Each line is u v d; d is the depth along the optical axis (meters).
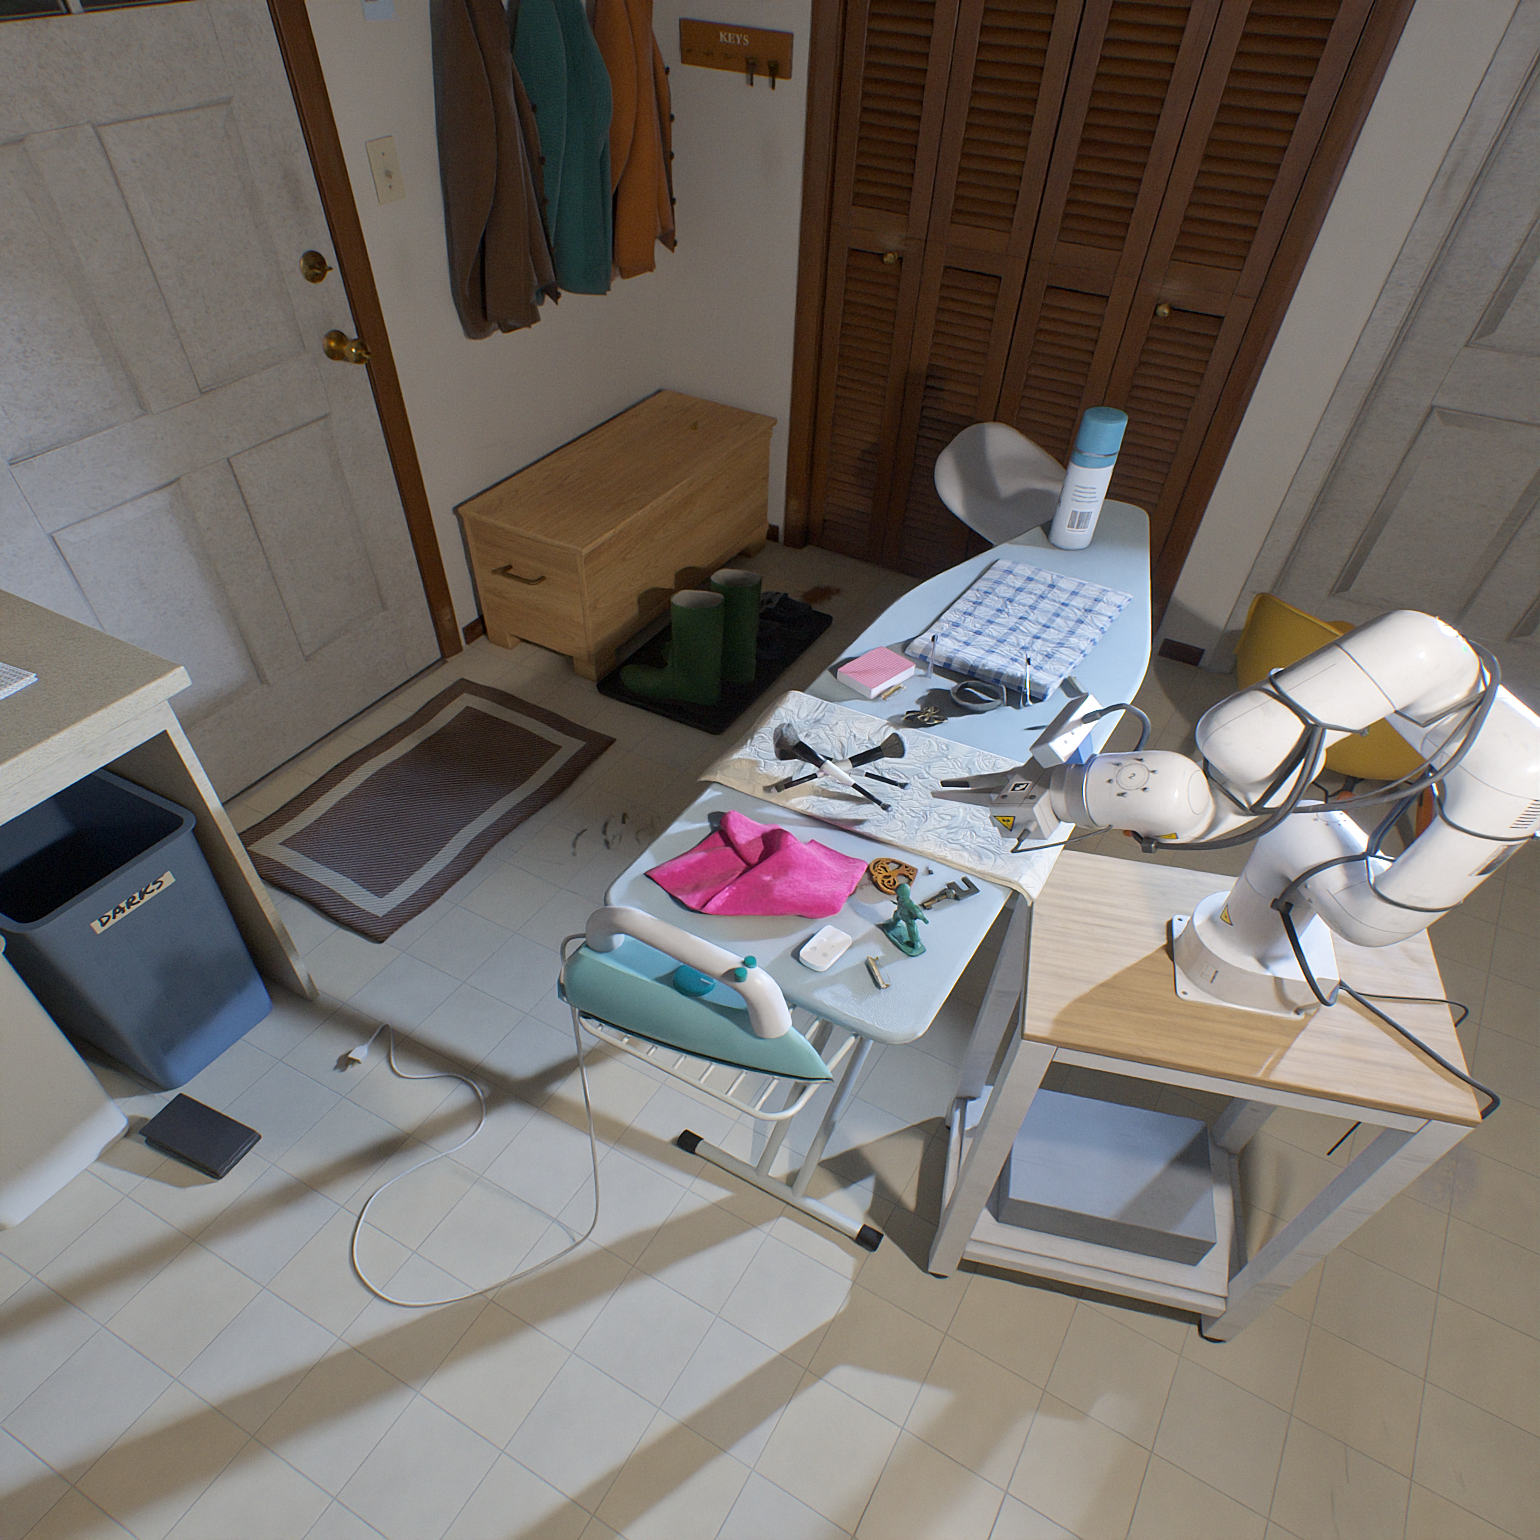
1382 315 2.261
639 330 3.080
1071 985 1.241
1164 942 1.290
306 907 2.294
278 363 2.161
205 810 1.708
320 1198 1.836
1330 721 0.901
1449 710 0.905
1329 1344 1.709
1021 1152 1.663
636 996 1.068
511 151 2.209
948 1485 1.556
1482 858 0.912
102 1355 1.660
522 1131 1.929
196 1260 1.761
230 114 1.905
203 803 1.692
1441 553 2.638
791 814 1.312
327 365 2.253
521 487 2.758
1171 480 2.714
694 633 2.587
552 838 2.458
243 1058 2.027
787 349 2.985
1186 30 2.146
